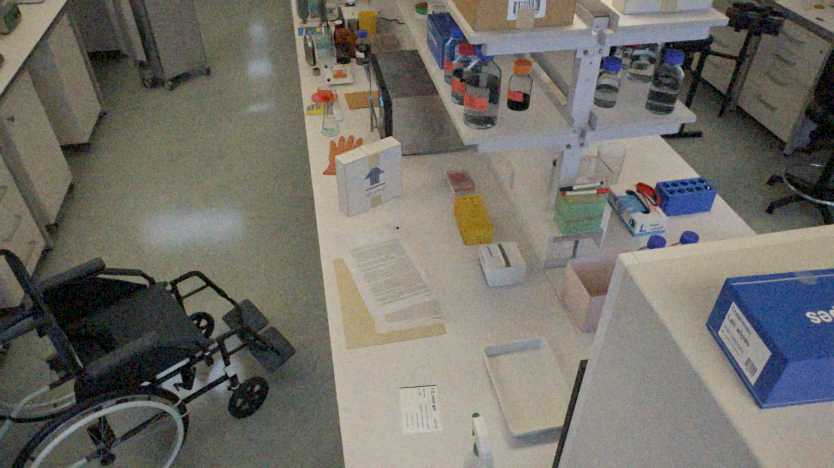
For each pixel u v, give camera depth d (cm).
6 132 317.7
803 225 377.4
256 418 267.8
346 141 275.7
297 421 266.8
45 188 352.1
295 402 274.3
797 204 394.2
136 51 486.4
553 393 171.3
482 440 134.1
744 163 431.3
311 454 254.7
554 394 171.0
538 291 203.0
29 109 344.4
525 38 156.1
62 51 402.8
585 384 104.3
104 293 246.7
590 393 102.7
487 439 134.3
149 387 217.7
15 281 305.4
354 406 167.8
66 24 415.8
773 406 67.0
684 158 435.6
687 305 79.2
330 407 272.5
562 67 209.1
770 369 64.9
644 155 269.2
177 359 227.6
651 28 161.7
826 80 343.8
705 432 71.2
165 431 262.4
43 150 355.7
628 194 241.3
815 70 403.6
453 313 194.9
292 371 287.5
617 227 229.8
